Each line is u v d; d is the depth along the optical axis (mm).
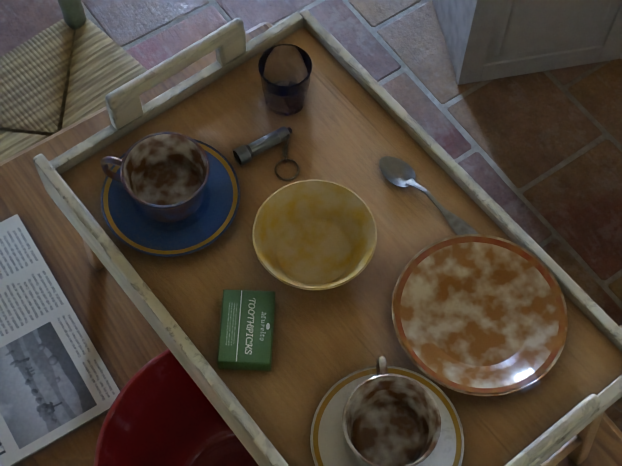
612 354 1017
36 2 2446
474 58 2291
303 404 986
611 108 2356
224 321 1000
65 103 1792
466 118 2334
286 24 1172
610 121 2340
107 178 1073
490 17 2174
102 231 1024
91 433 1217
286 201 1036
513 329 1021
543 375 985
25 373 1242
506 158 2289
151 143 1044
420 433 955
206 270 1046
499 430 979
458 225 1074
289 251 1045
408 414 964
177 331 978
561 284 1040
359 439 954
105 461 1068
